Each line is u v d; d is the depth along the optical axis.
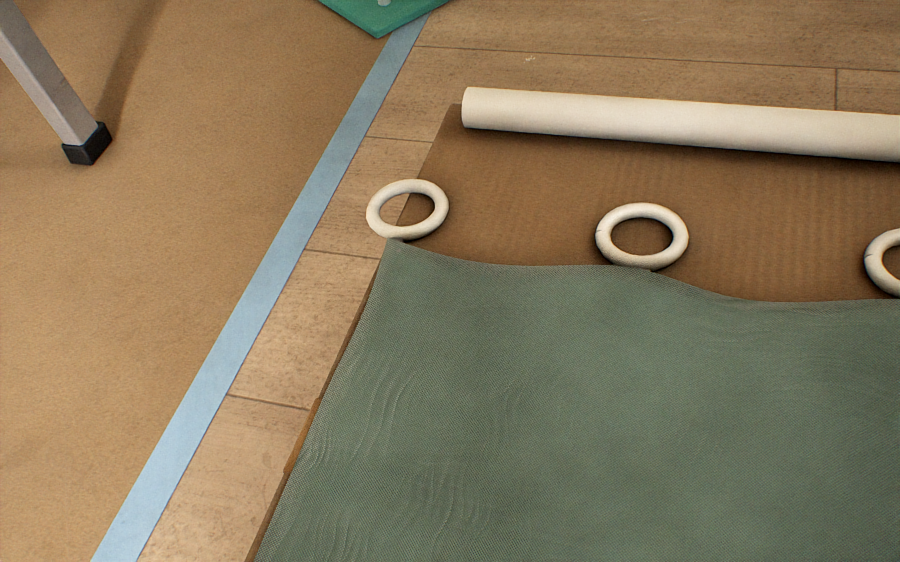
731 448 0.425
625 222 0.542
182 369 0.843
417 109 1.069
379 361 0.488
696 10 1.128
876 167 0.544
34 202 1.048
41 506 0.761
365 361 0.489
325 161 1.024
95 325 0.898
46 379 0.858
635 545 0.399
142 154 1.083
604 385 0.459
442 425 0.455
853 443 0.418
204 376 0.833
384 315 0.509
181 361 0.850
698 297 0.483
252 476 0.753
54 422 0.821
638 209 0.537
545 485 0.426
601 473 0.426
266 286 0.901
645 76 1.050
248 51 1.208
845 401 0.433
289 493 0.440
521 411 0.456
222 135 1.086
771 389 0.444
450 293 0.513
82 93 1.195
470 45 1.145
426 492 0.431
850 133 0.534
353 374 0.484
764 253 0.510
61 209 1.032
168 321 0.888
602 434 0.440
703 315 0.477
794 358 0.454
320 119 1.081
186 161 1.061
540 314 0.494
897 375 0.435
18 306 0.932
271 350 0.845
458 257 0.542
